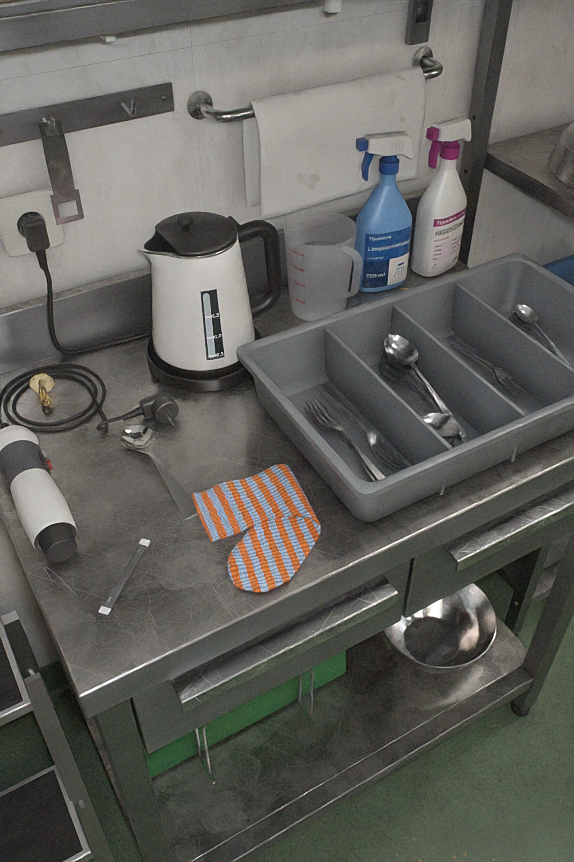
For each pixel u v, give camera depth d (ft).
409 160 4.265
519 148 4.807
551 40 4.640
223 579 3.071
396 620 3.720
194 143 3.869
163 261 3.546
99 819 5.251
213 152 3.951
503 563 3.961
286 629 3.178
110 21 2.529
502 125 4.844
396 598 3.331
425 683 5.375
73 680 2.755
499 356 3.986
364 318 3.909
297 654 3.176
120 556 3.150
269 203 3.954
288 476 3.405
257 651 3.104
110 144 3.657
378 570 3.257
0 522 4.681
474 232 5.292
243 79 3.801
